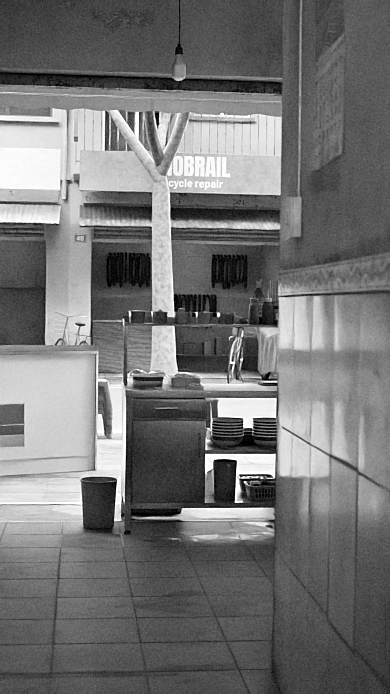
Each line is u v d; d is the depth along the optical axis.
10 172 16.497
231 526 5.753
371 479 2.288
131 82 6.259
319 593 2.766
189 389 5.580
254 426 5.659
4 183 16.494
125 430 5.522
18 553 5.049
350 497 2.458
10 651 3.609
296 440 3.082
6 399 7.342
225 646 3.700
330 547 2.646
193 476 5.541
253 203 17.745
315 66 2.868
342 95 2.566
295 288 3.104
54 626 3.912
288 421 3.205
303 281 2.993
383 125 2.222
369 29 2.336
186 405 5.524
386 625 2.164
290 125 3.217
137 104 7.284
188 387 5.568
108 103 7.270
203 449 5.542
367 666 2.303
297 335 3.084
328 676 2.654
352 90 2.480
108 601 4.247
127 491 5.508
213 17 6.170
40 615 4.039
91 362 7.622
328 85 2.713
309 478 2.904
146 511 6.074
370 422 2.300
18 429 7.925
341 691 2.521
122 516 5.972
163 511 6.079
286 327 3.250
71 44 6.092
